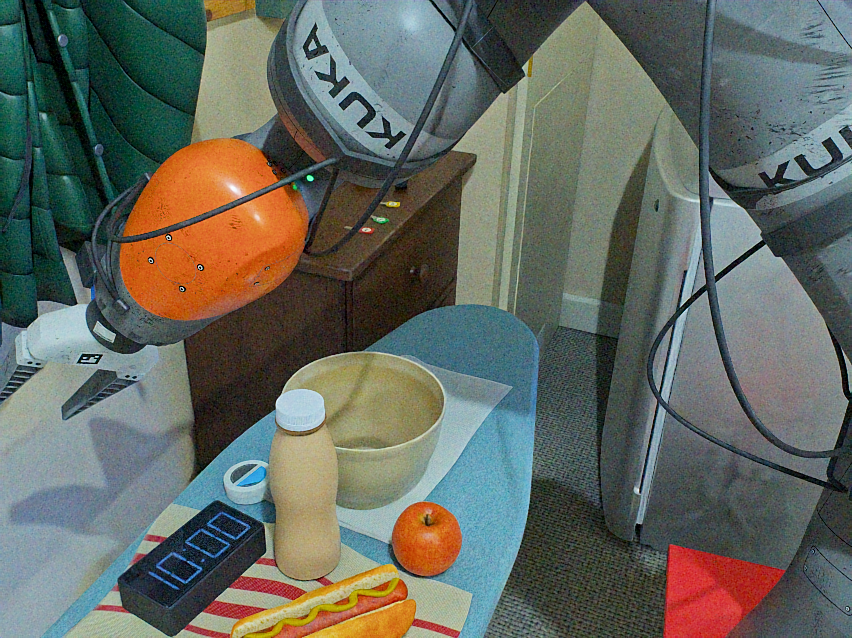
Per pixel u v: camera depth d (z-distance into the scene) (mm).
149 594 710
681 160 1622
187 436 1646
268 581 769
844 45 444
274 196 624
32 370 778
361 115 536
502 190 1888
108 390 854
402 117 536
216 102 1501
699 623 831
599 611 1836
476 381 1051
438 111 539
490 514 852
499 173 1855
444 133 558
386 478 794
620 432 1893
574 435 2363
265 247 622
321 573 766
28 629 1342
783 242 518
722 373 1697
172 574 729
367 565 788
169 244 629
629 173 2566
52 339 740
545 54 1891
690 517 1887
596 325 2828
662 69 469
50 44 970
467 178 1889
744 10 426
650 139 2496
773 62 445
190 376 1568
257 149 657
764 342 1642
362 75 522
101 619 728
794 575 691
